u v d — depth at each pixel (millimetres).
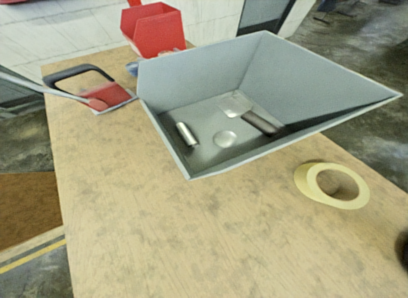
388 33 1942
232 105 256
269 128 198
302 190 177
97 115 261
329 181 186
